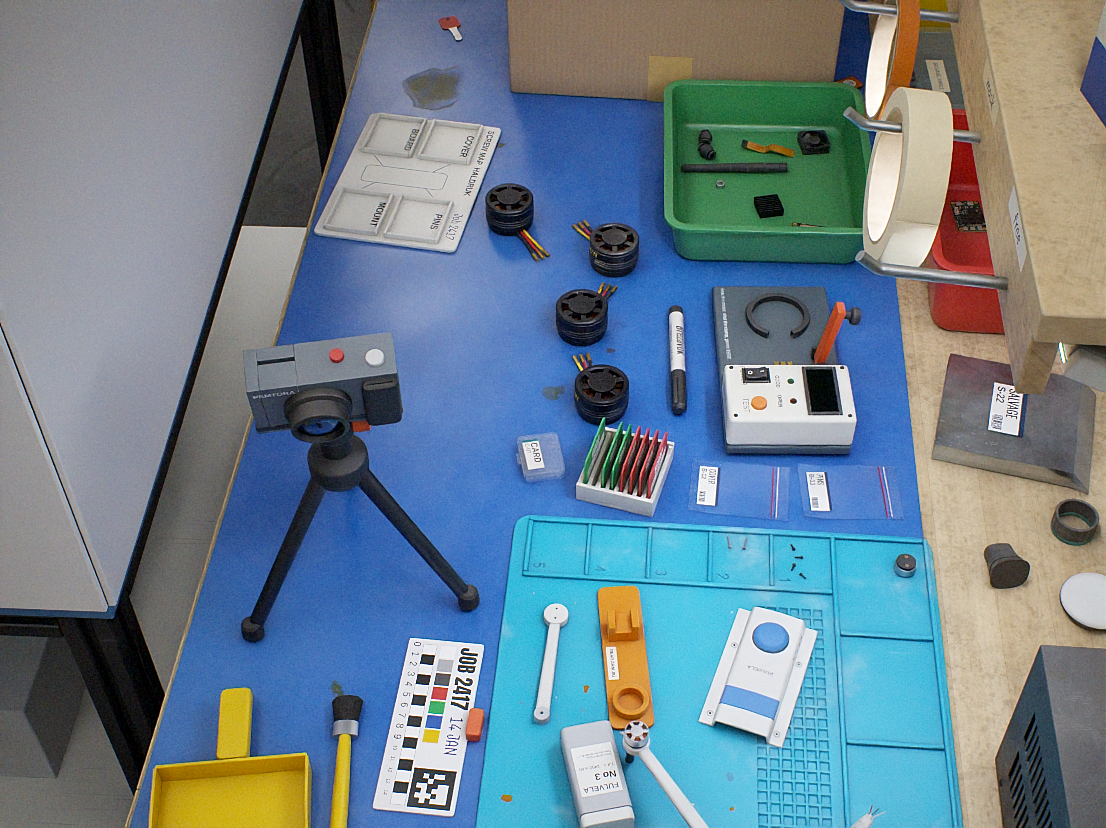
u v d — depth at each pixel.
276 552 1.253
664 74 1.660
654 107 1.680
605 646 1.179
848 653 1.177
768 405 1.296
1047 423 1.322
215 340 2.187
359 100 1.693
